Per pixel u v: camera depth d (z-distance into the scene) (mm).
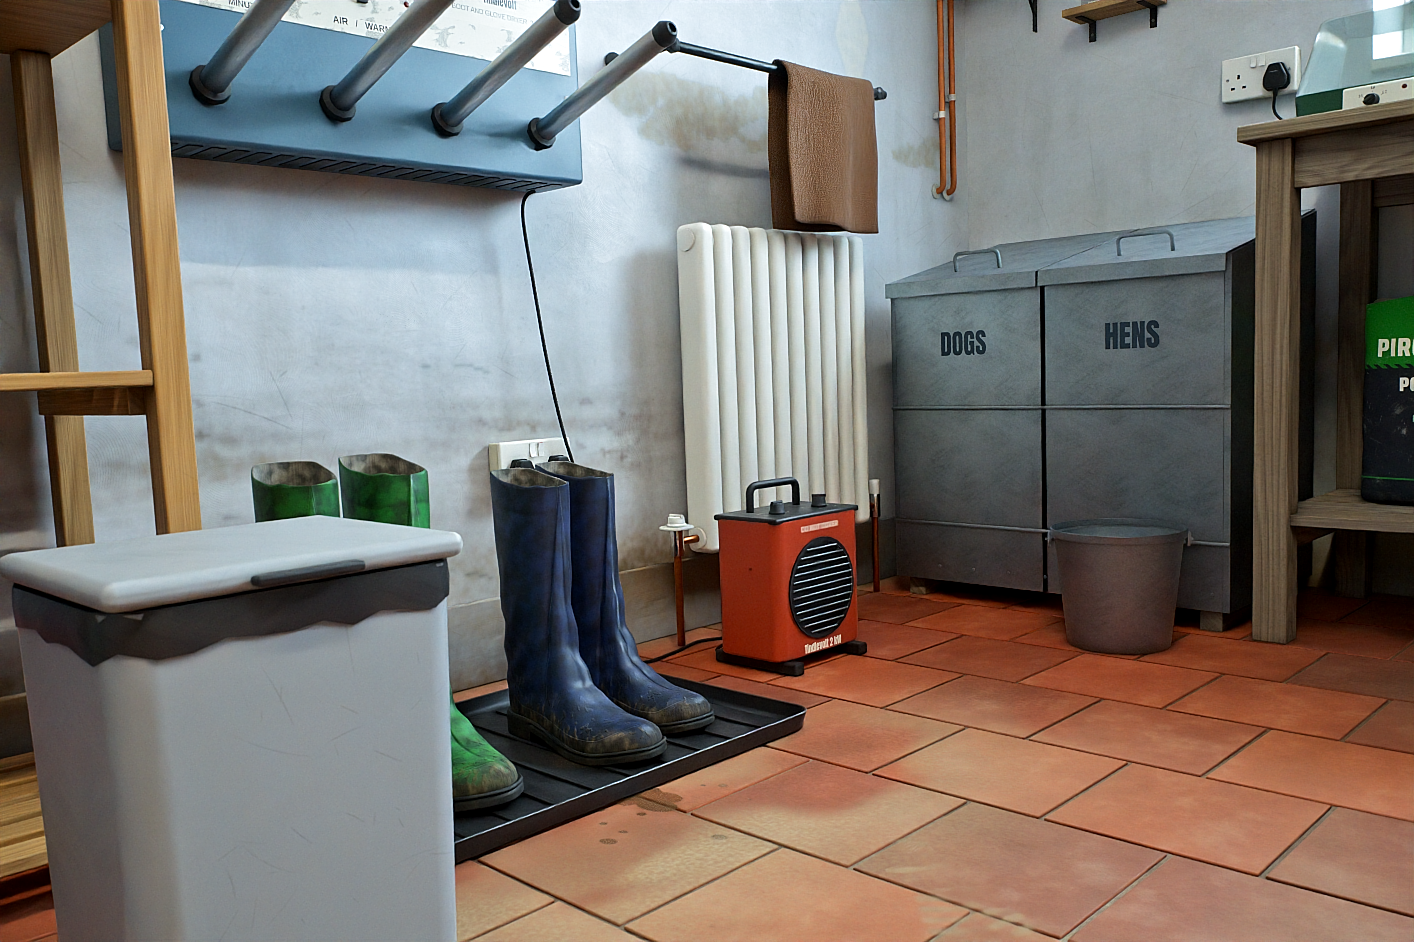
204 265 1560
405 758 885
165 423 1167
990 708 1668
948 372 2375
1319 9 2310
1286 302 1907
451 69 1680
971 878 1127
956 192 2865
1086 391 2172
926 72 2750
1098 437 2165
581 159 1859
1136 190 2603
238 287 1593
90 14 1234
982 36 2827
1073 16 2583
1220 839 1194
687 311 2105
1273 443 1943
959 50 2846
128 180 1156
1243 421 2038
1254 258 2044
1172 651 1945
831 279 2336
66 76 1430
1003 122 2810
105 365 1474
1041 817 1277
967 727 1597
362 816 862
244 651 789
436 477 1833
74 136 1438
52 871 875
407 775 888
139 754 749
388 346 1760
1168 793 1323
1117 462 2144
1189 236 2235
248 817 799
